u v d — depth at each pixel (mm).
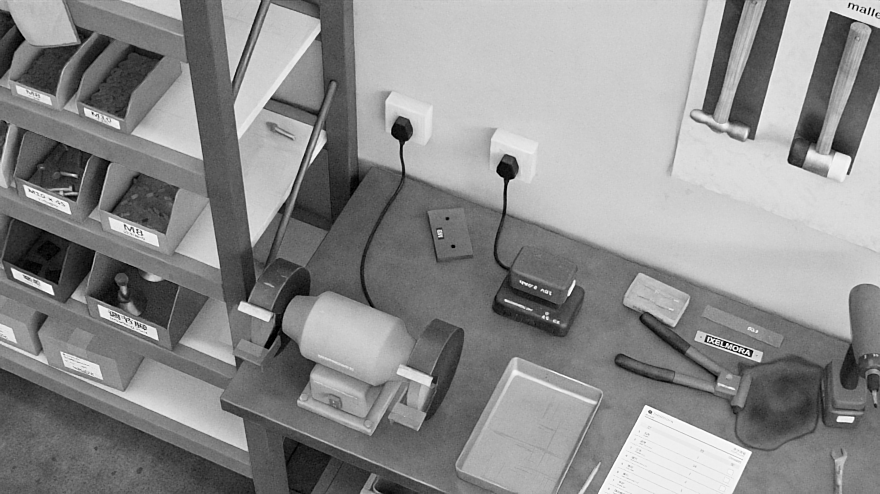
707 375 2774
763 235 2736
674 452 2675
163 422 3330
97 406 3387
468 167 2945
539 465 2646
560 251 2926
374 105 2919
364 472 3395
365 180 3008
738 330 2832
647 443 2684
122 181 2793
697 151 2625
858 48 2250
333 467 3399
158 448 3613
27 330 3329
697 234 2811
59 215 2812
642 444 2682
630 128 2670
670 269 2923
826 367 2735
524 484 2622
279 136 2946
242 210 2565
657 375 2748
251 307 2542
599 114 2676
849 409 2682
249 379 2727
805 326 2881
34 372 3396
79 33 2648
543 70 2650
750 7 2280
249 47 2395
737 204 2703
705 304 2868
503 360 2774
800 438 2704
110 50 2559
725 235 2780
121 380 3333
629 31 2492
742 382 2739
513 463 2646
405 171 3038
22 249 3125
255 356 2589
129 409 3345
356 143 2989
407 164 3018
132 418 3354
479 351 2783
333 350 2554
